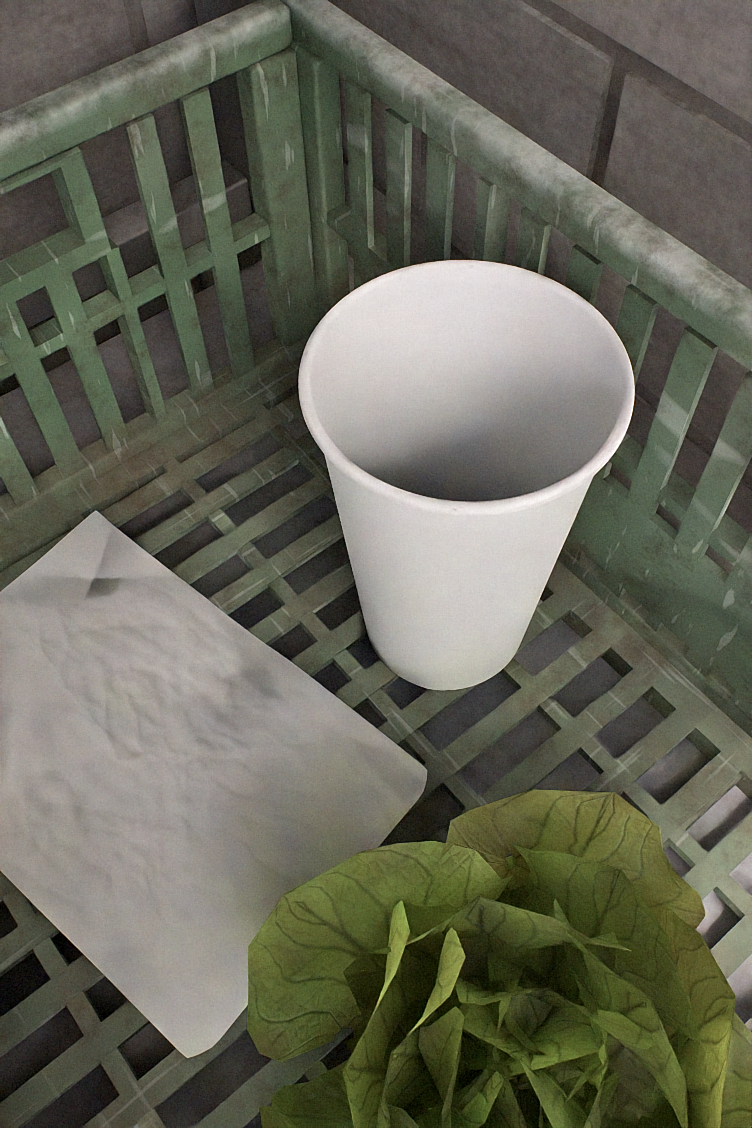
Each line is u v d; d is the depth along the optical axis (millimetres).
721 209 435
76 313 358
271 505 413
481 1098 237
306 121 365
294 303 430
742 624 325
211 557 400
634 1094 252
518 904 292
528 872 293
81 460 411
